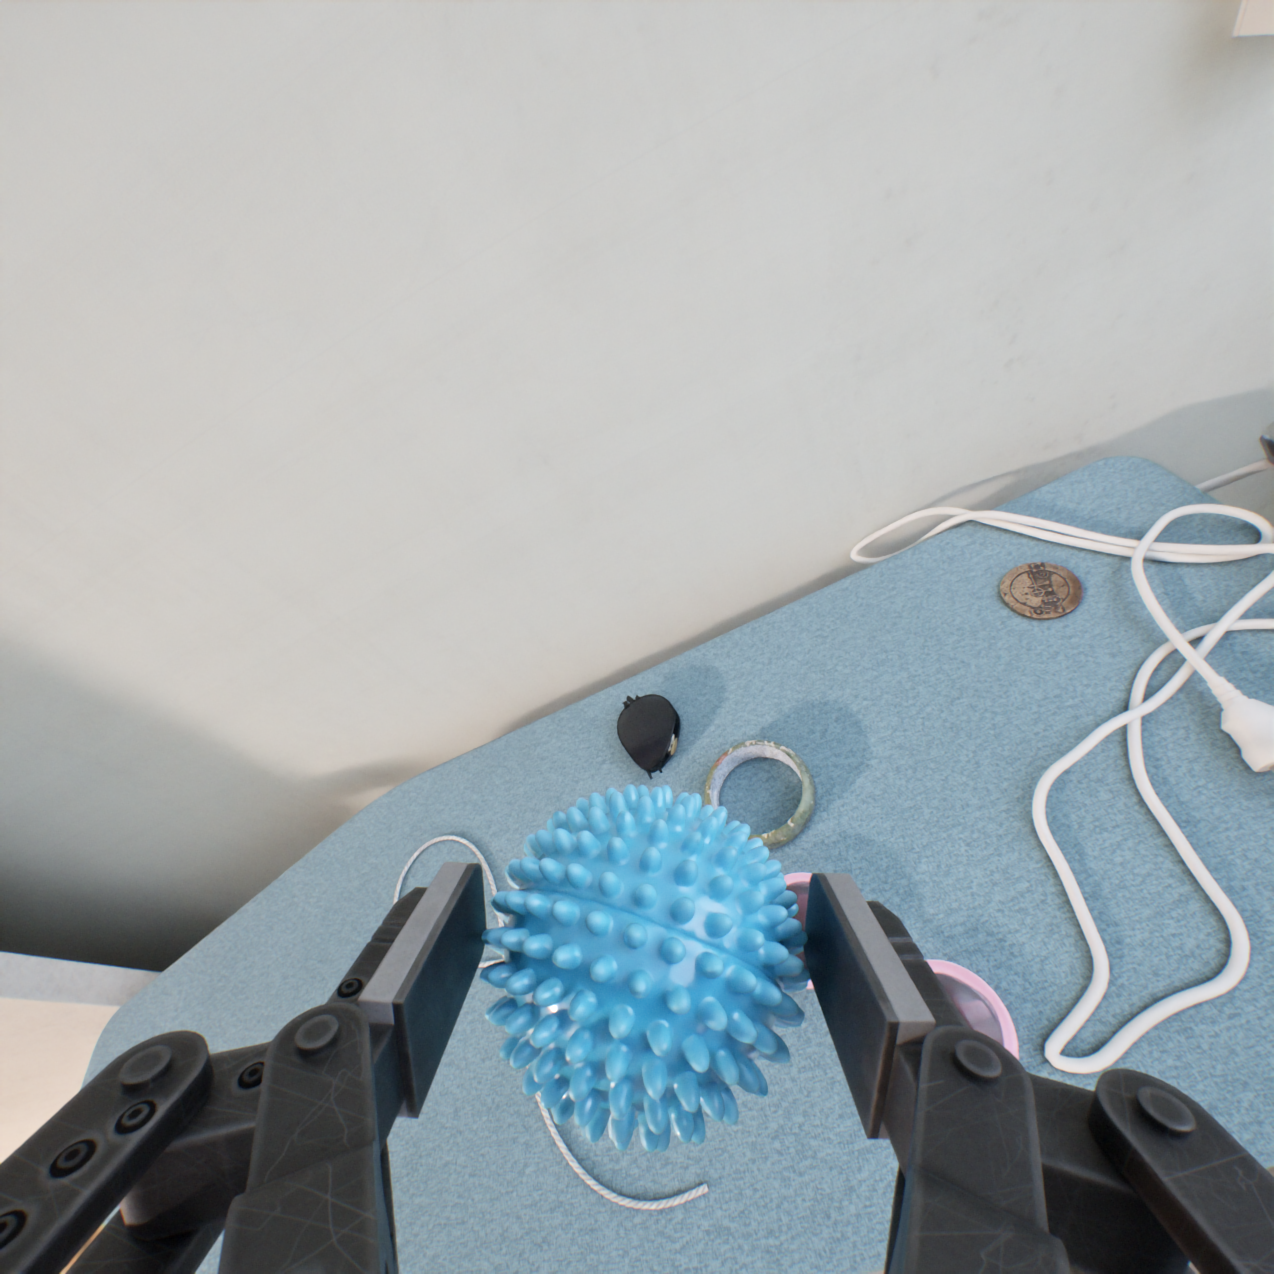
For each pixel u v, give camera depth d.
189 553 0.359
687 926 0.091
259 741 0.513
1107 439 0.461
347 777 0.586
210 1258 0.338
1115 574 0.350
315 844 0.678
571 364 0.326
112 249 0.239
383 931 0.092
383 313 0.285
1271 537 0.315
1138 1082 0.059
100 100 0.205
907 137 0.273
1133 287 0.360
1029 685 0.335
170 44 0.199
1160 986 0.236
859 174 0.282
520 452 0.361
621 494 0.402
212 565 0.369
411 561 0.404
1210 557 0.325
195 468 0.320
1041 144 0.287
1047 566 0.370
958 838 0.306
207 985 0.475
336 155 0.235
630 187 0.267
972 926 0.280
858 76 0.251
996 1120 0.056
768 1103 0.273
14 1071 0.604
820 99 0.255
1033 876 0.280
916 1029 0.070
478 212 0.262
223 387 0.292
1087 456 0.471
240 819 0.603
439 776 0.503
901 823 0.323
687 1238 0.255
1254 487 0.558
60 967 0.524
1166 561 0.339
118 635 0.393
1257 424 0.487
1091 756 0.299
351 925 0.448
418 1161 0.323
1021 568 0.378
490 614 0.460
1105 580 0.351
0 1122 0.720
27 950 0.735
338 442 0.329
